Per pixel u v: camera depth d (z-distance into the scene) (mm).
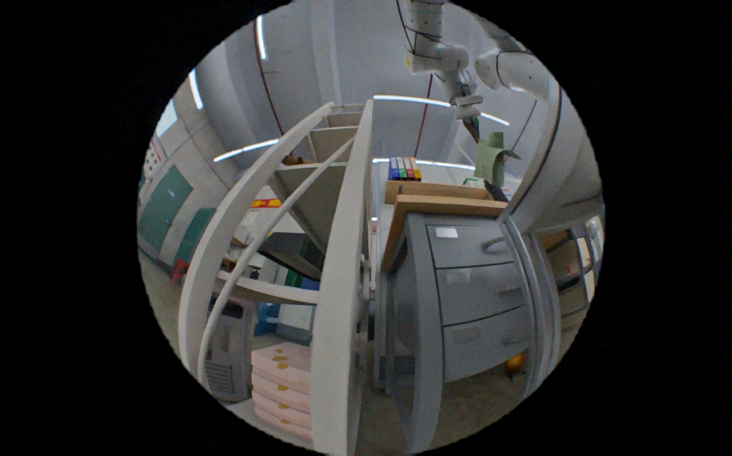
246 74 1284
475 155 2853
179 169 1326
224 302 136
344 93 2013
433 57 227
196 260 144
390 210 1164
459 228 303
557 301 70
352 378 106
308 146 591
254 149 2506
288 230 2208
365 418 234
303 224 577
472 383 351
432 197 316
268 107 2047
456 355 158
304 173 380
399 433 138
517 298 194
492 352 145
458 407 210
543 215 100
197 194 1990
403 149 2991
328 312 123
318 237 751
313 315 827
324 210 534
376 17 786
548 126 53
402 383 483
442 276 241
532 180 104
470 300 210
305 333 1156
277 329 1148
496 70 147
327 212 545
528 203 119
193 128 1362
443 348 171
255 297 284
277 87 1737
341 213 196
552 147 60
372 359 899
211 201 2455
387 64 1552
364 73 1705
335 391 77
